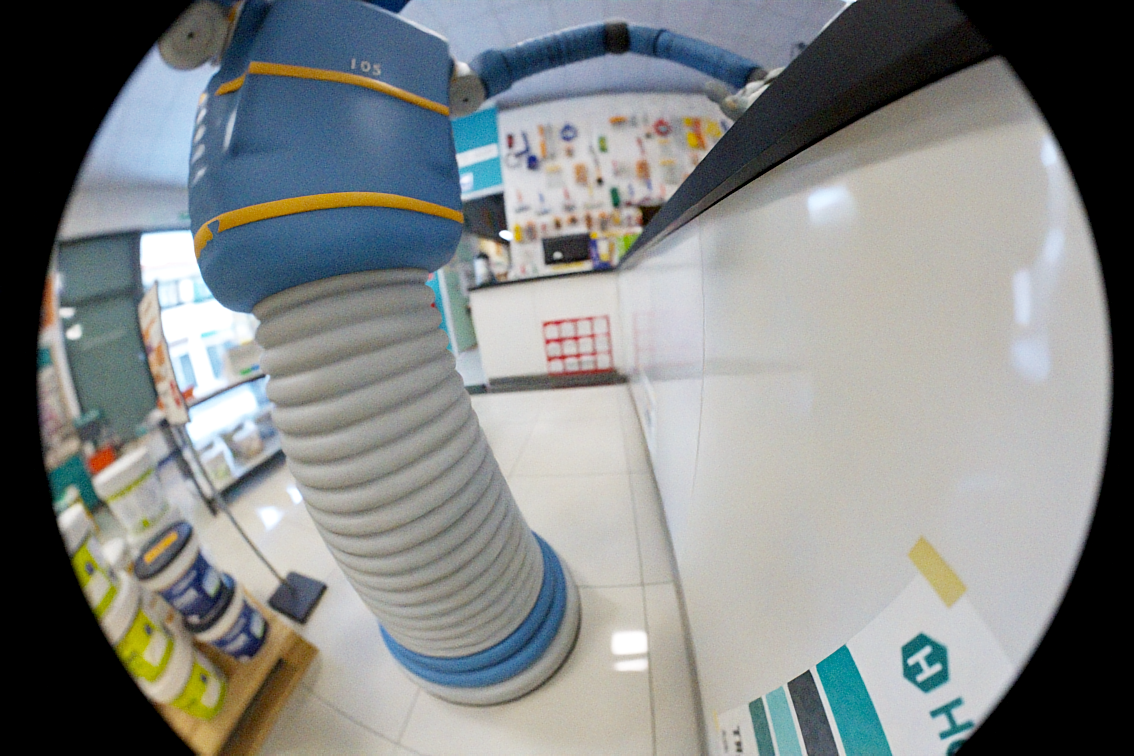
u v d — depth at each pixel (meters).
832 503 0.149
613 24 0.344
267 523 0.858
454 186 0.392
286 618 0.441
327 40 0.112
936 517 0.058
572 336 2.543
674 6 1.247
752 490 0.290
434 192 0.339
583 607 0.659
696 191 0.300
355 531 0.274
